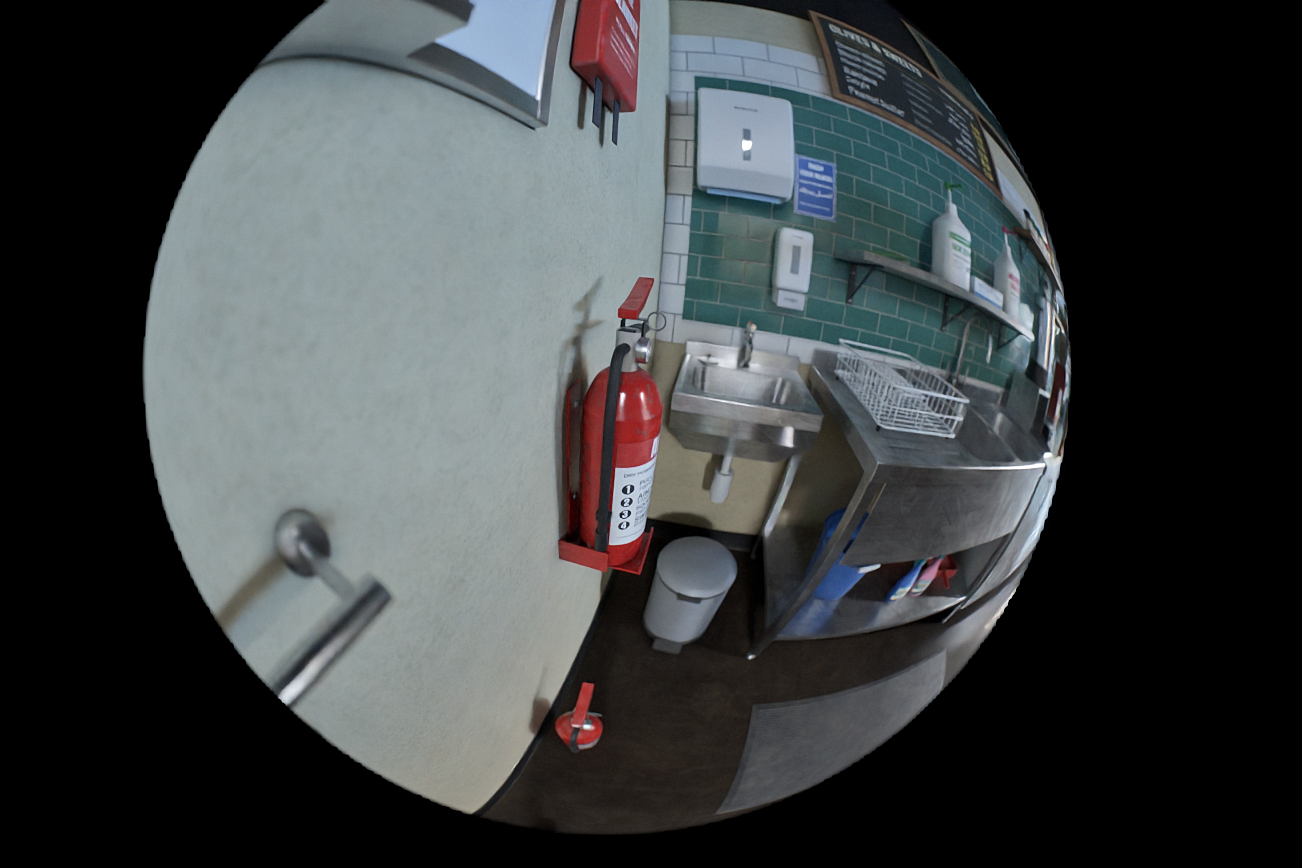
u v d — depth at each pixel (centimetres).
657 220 93.3
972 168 48.0
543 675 52.0
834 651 73.6
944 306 78.8
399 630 17.0
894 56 42.5
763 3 58.0
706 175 86.7
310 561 9.2
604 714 64.8
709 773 35.2
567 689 73.5
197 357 5.0
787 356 105.5
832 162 80.3
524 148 25.8
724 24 70.1
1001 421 65.7
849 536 57.9
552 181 32.1
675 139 95.0
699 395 83.4
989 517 38.9
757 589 113.6
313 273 11.2
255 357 8.6
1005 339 65.1
